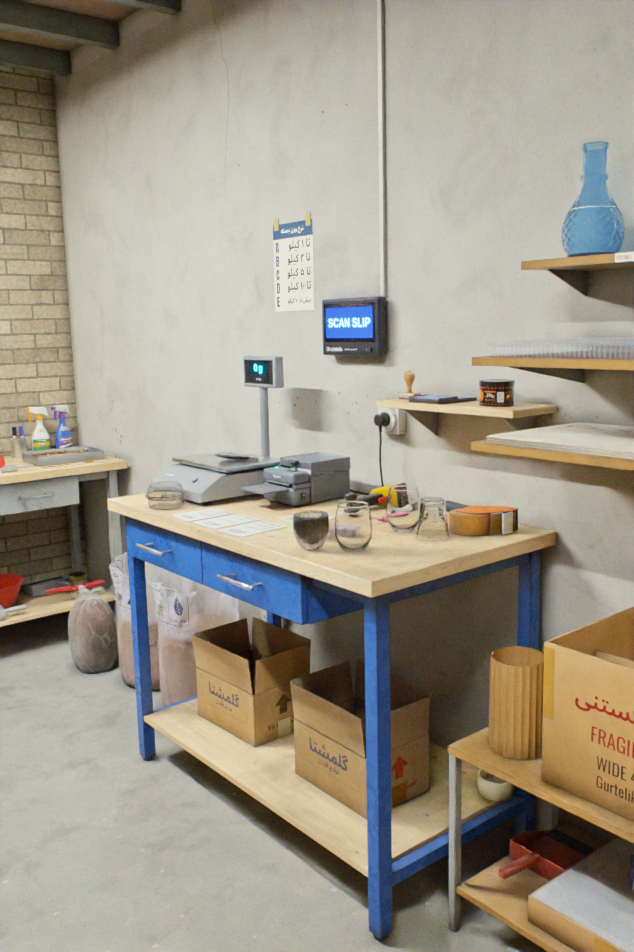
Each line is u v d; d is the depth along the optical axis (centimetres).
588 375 202.6
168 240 340.9
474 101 218.2
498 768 182.2
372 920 196.4
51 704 324.7
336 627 288.5
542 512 217.7
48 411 419.5
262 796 227.9
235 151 299.3
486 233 220.4
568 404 207.9
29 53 375.0
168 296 346.2
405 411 233.8
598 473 203.8
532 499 219.6
